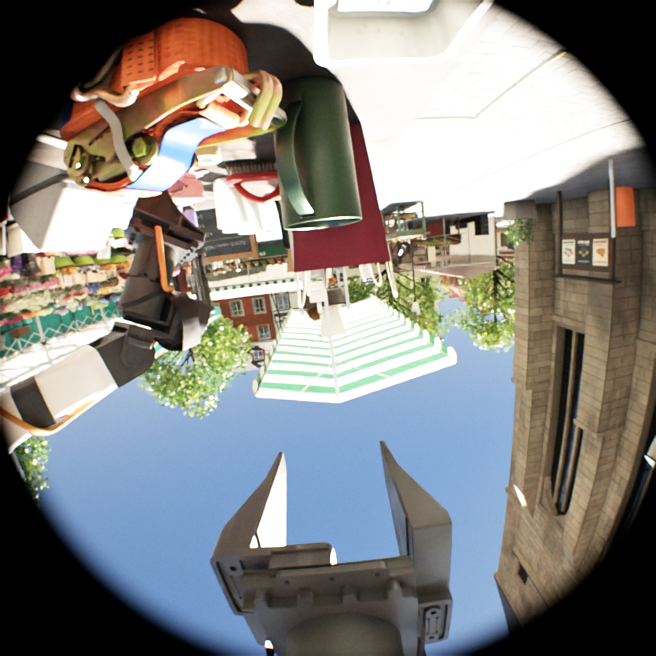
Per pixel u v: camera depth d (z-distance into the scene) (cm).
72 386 32.9
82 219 110.6
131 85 21.3
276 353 397.0
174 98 23.0
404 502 15.8
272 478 18.9
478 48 142.6
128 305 37.9
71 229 108.2
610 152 348.6
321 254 55.2
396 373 300.4
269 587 12.6
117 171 28.8
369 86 39.2
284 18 24.2
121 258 596.0
